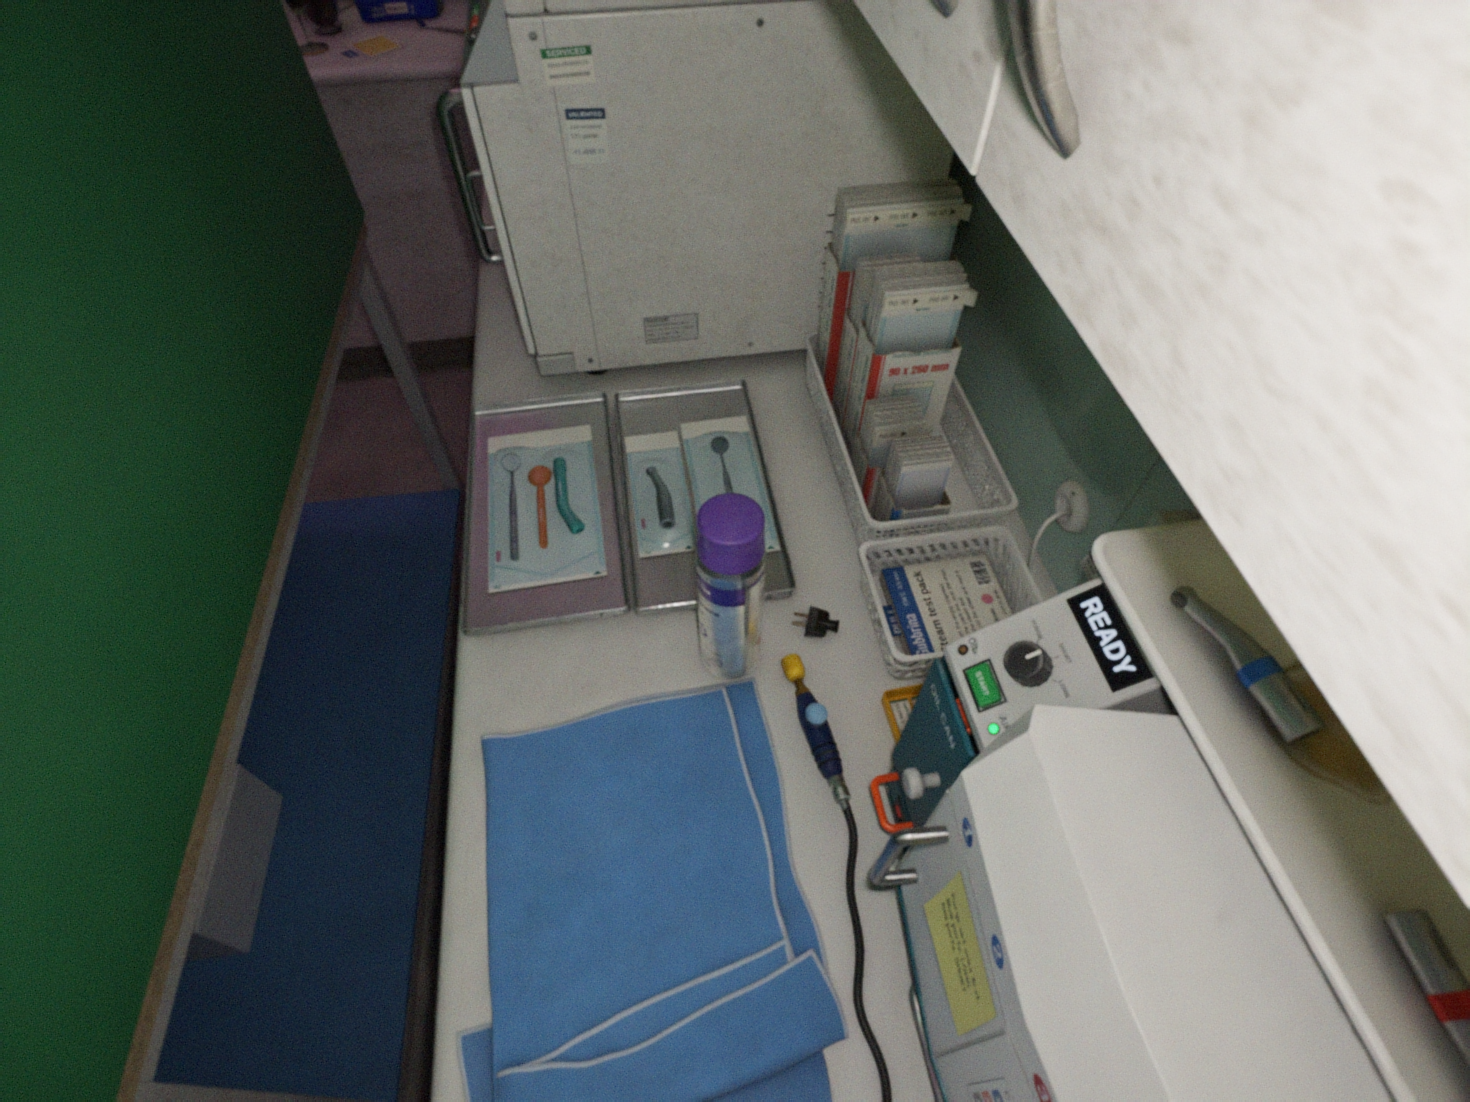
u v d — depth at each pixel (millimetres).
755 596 719
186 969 1246
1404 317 132
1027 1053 384
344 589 1686
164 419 742
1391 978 338
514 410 1067
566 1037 629
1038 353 874
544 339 1036
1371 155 134
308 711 1515
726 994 646
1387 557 141
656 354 1085
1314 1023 341
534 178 866
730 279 1009
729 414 1063
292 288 1042
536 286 972
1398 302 133
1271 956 357
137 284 722
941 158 923
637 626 871
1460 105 120
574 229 921
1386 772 147
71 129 657
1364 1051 335
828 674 836
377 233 2065
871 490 929
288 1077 1161
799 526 958
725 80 817
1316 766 395
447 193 2011
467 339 2444
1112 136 202
